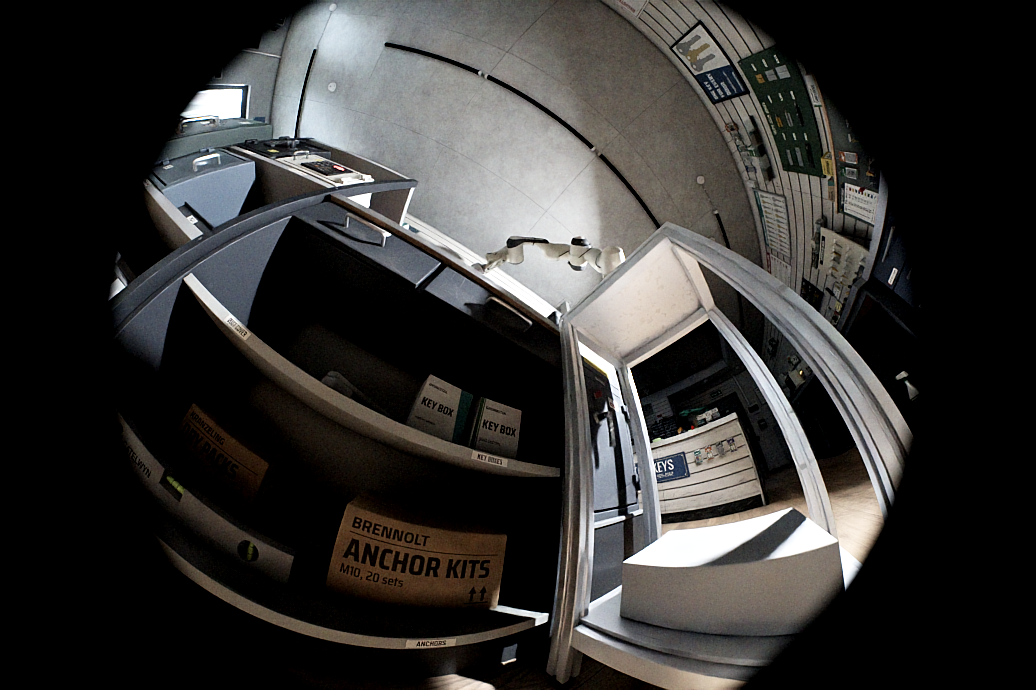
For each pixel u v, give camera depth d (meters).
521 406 0.607
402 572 0.137
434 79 0.543
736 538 0.090
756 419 1.979
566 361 0.476
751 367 0.264
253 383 0.257
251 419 0.218
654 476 0.394
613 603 0.123
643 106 0.577
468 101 0.747
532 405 0.558
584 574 0.160
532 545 0.270
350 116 0.627
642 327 0.571
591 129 0.861
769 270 1.039
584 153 1.038
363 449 0.427
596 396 0.575
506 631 0.097
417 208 1.531
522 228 1.660
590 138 0.925
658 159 0.894
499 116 0.862
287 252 0.252
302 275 0.339
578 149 1.020
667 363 4.713
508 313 0.513
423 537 0.190
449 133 0.971
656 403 3.803
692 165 0.807
